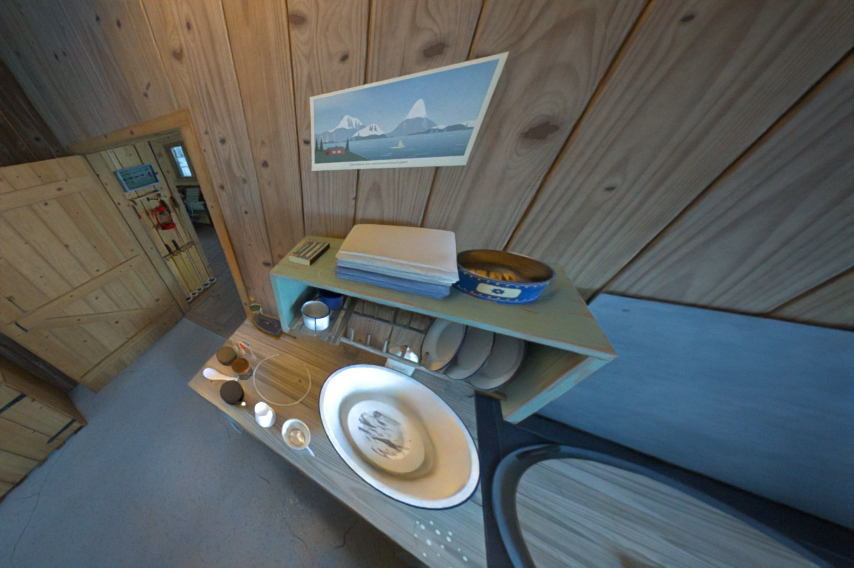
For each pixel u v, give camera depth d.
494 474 0.605
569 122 0.359
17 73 1.174
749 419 0.439
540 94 0.358
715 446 0.496
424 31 0.382
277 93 0.564
